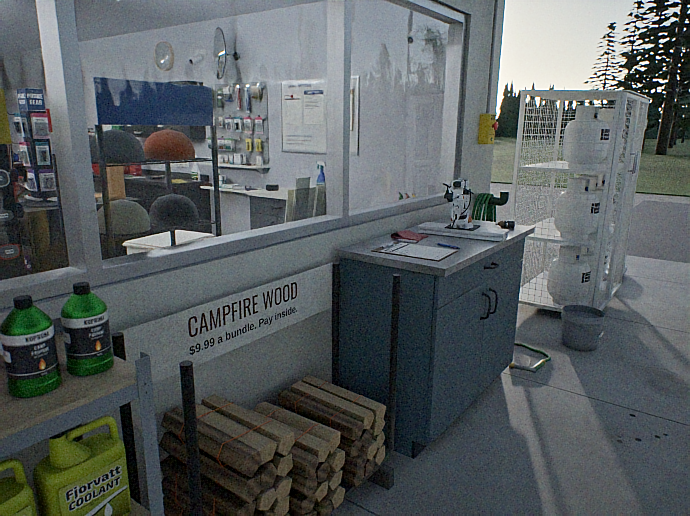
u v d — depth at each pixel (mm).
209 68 5148
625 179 4047
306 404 2033
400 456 2385
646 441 2521
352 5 4065
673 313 4295
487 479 2235
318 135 4497
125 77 5996
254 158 5008
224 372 1954
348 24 2260
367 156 4257
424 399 2267
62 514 1140
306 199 2670
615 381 3120
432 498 2117
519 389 3012
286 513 1662
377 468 2141
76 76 1379
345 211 2461
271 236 2080
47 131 3229
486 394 2951
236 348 1831
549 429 2613
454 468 2305
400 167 4095
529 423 2664
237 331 1821
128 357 1487
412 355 2258
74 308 1119
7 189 1594
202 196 5444
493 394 2952
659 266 5780
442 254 2258
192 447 1307
